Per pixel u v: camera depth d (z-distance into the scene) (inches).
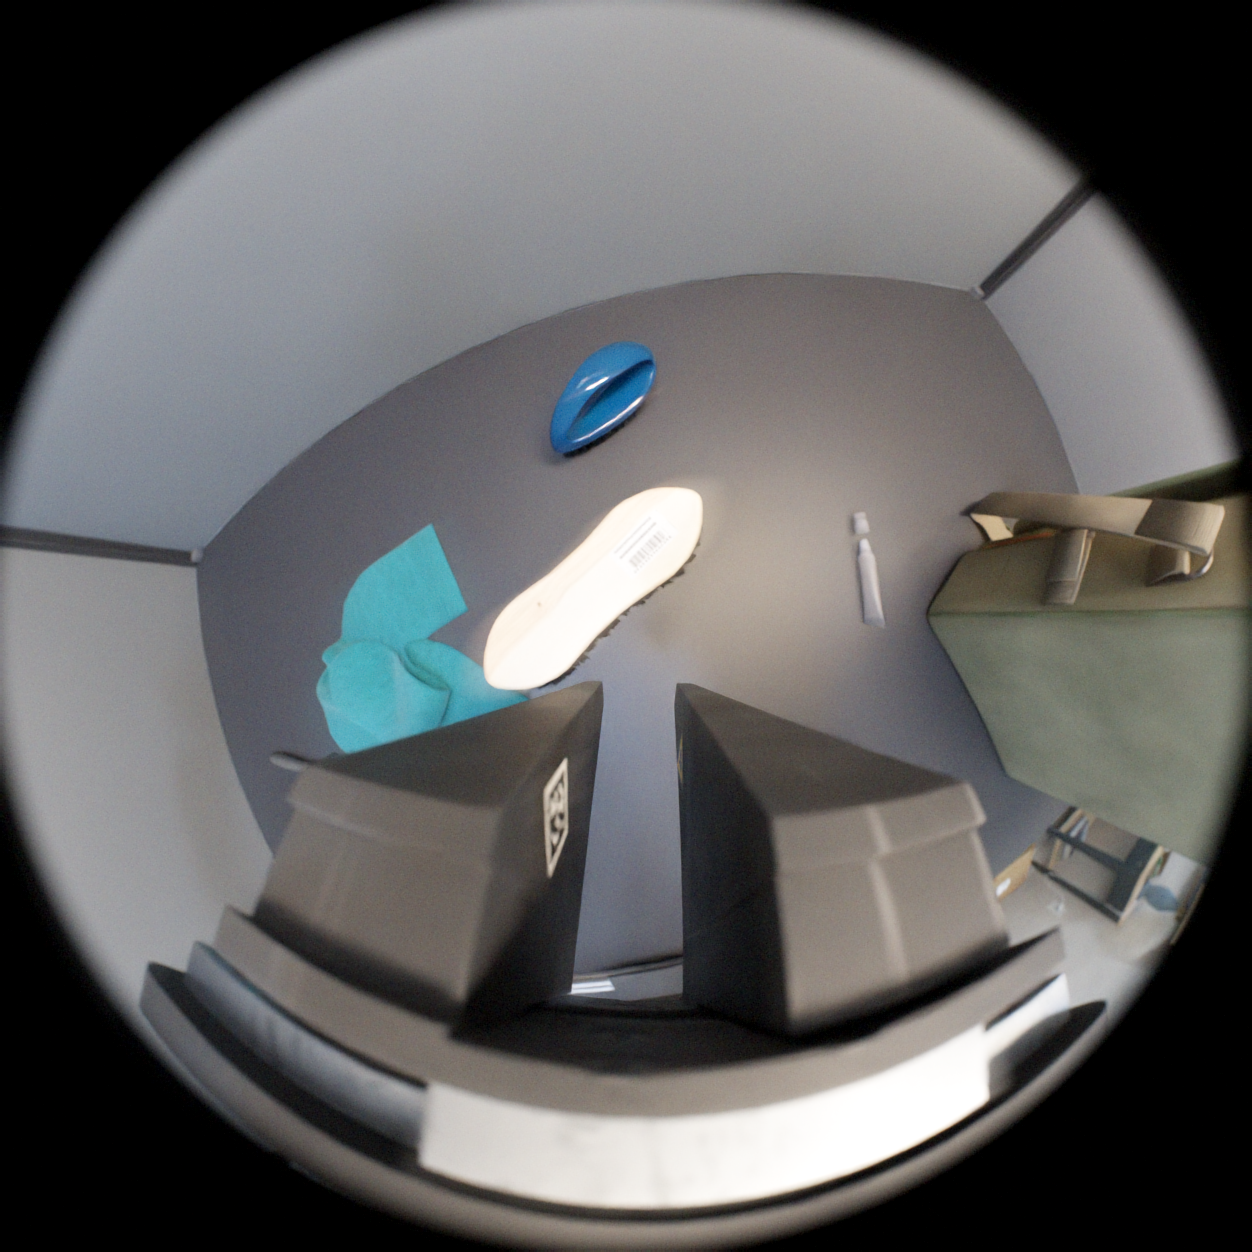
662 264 10.87
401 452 12.87
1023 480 11.15
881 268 10.91
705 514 12.19
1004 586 7.86
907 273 10.92
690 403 12.21
